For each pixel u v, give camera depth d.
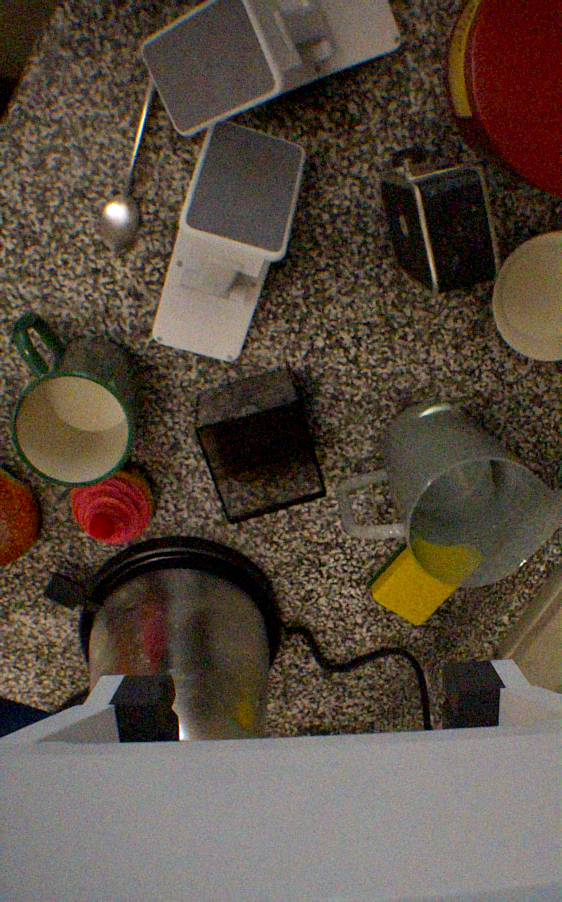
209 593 0.596
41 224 0.472
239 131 0.449
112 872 0.075
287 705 0.759
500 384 0.618
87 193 0.469
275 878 0.076
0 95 0.730
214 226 0.425
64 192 0.464
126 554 0.614
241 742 0.105
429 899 0.074
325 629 0.717
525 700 0.138
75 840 0.080
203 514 0.625
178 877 0.075
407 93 0.477
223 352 0.544
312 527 0.654
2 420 0.541
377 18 0.435
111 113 0.443
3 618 0.634
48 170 0.453
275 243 0.440
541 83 0.425
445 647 0.733
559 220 0.550
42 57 0.412
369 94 0.473
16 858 0.076
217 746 0.103
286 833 0.083
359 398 0.599
